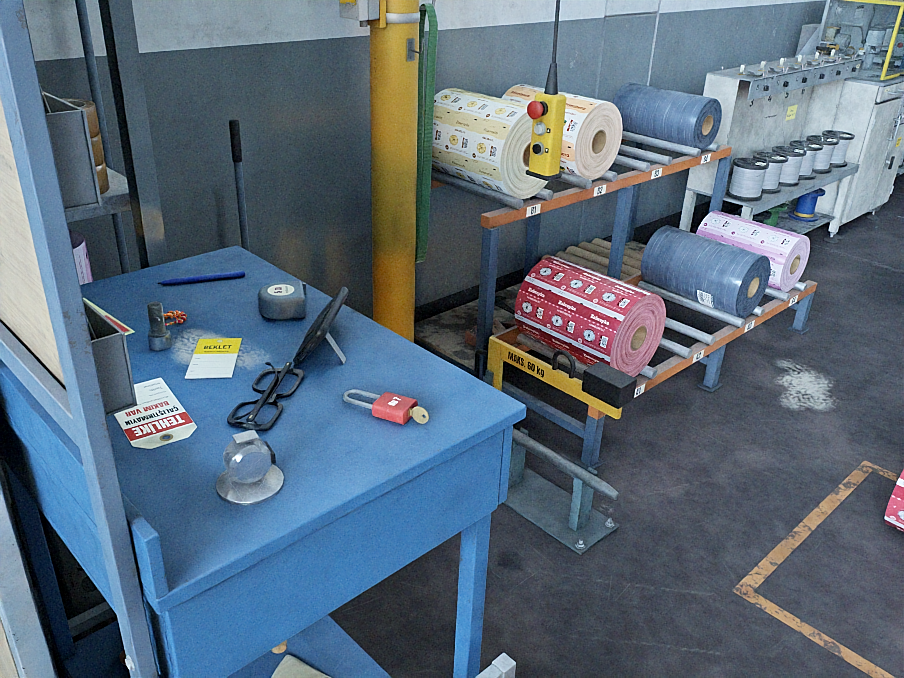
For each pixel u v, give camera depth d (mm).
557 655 1902
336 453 914
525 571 2144
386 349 1138
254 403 997
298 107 2526
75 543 945
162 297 1262
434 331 3069
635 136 3495
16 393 880
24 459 1021
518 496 2410
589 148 2836
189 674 788
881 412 2928
